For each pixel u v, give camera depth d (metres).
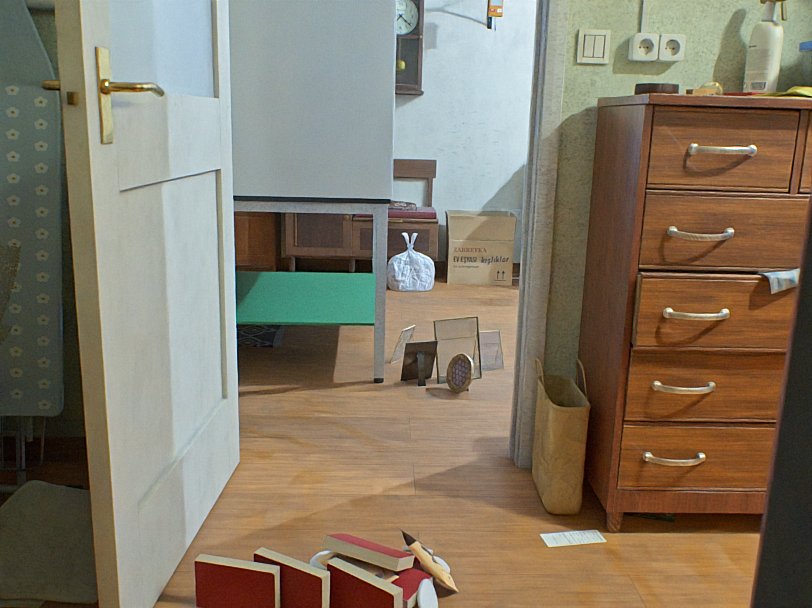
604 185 1.996
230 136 2.064
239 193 2.821
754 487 1.921
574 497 2.027
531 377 2.252
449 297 4.548
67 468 2.235
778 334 1.794
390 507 2.064
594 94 2.084
